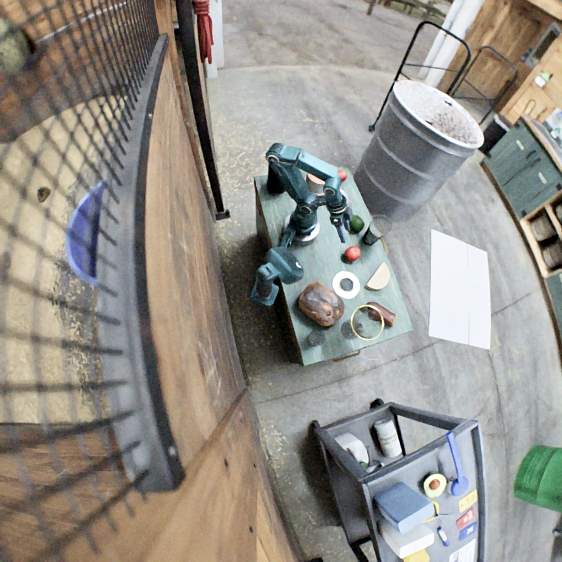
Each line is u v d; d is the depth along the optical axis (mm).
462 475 530
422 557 425
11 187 1564
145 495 159
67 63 121
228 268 1560
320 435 1056
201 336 563
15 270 1333
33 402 1060
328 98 2297
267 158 701
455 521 512
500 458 1292
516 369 1554
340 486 1048
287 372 1402
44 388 100
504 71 2184
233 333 1427
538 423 1403
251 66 2420
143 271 277
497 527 1043
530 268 1924
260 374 1381
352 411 1363
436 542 482
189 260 615
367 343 951
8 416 65
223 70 2344
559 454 970
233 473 370
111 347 219
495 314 1689
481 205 2071
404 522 396
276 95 2218
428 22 986
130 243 257
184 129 840
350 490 1043
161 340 305
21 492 192
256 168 1844
